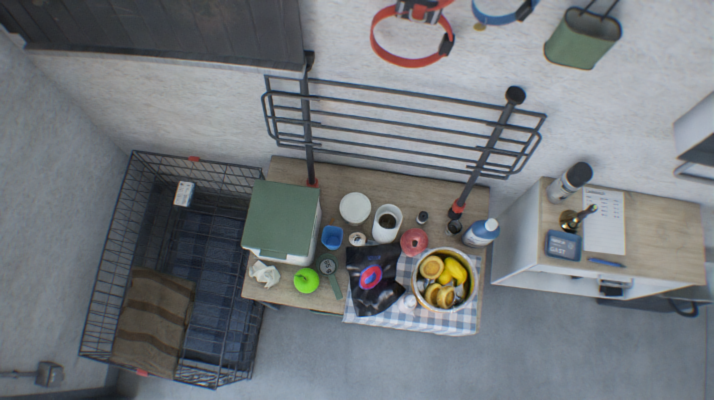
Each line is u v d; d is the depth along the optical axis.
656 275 1.326
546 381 1.990
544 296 2.115
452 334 1.594
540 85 0.983
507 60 0.924
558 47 0.755
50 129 1.342
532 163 1.364
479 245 1.474
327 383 1.997
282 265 1.502
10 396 1.229
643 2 0.684
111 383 1.929
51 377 1.380
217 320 2.057
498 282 1.825
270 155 1.642
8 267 1.215
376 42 0.906
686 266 1.334
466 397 1.975
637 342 2.036
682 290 1.992
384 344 2.052
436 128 1.155
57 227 1.452
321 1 0.848
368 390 1.988
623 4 0.702
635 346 2.030
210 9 0.831
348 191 1.582
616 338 2.045
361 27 0.905
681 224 1.379
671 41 0.751
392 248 1.473
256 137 1.509
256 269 1.491
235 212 2.226
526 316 2.086
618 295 1.769
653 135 1.074
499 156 1.359
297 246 1.315
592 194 1.410
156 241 2.197
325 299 1.468
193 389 1.981
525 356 2.028
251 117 1.373
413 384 1.995
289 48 0.916
